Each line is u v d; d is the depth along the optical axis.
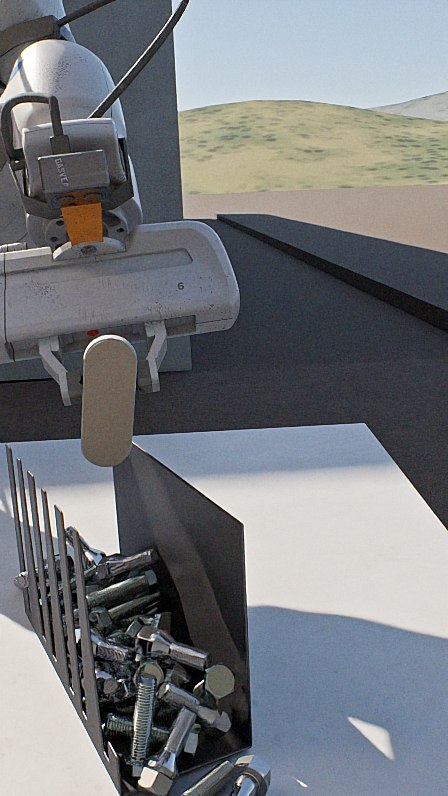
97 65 0.640
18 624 0.655
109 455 0.548
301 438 1.104
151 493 0.591
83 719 0.517
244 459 1.029
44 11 0.746
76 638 0.526
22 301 0.550
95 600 0.575
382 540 0.780
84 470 1.013
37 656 0.608
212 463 1.019
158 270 0.566
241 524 0.457
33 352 0.565
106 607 0.588
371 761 0.483
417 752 0.489
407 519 0.826
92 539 0.810
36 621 0.621
